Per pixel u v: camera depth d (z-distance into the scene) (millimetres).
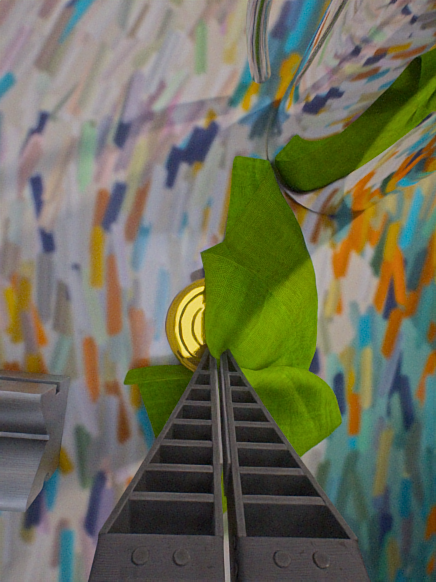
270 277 262
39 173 270
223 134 286
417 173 199
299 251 274
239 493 125
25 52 272
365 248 295
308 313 275
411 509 292
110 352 271
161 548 107
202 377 184
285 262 270
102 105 277
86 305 270
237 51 289
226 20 289
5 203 267
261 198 272
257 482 135
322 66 181
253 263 268
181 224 280
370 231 296
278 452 144
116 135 277
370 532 287
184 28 285
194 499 122
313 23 297
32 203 269
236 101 288
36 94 272
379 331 294
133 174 277
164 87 282
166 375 226
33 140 270
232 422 154
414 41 130
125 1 281
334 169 219
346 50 160
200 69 285
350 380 290
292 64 294
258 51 244
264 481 135
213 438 146
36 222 269
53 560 262
